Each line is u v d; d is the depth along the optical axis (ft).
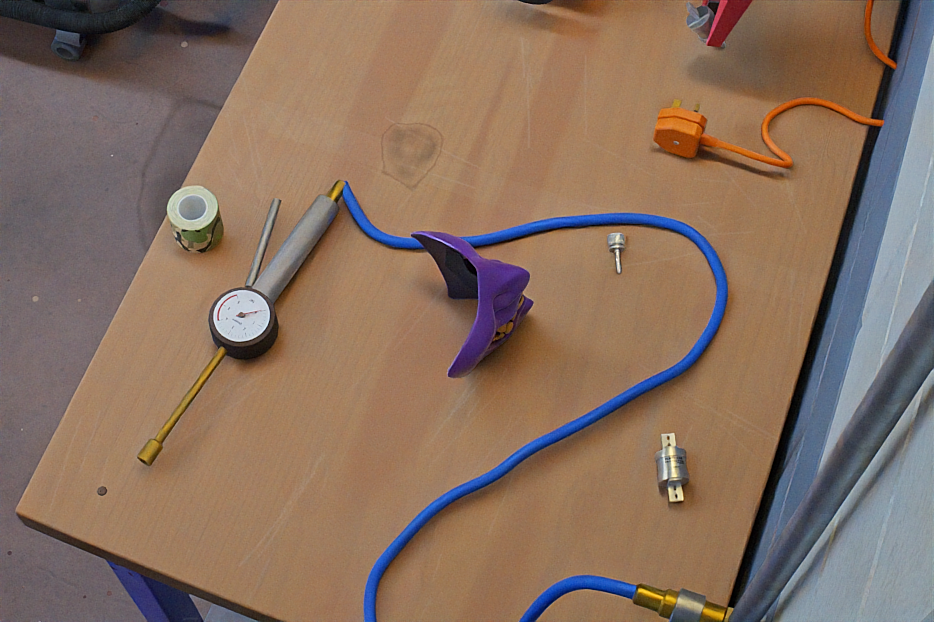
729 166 5.556
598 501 4.916
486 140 5.639
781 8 5.913
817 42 5.827
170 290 5.352
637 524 4.871
